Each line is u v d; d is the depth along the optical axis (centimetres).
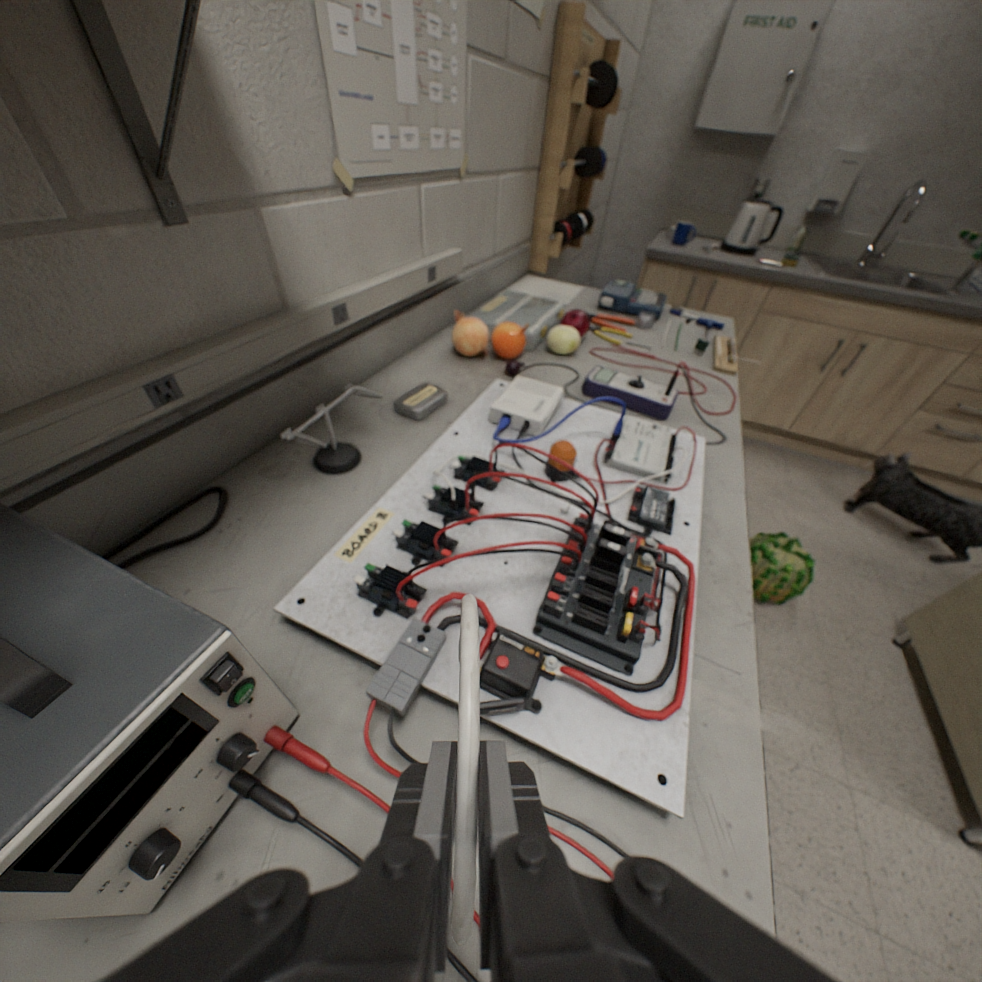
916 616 139.2
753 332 200.5
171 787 23.4
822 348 193.3
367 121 61.2
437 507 49.0
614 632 38.0
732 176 209.9
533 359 92.2
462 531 48.1
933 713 128.8
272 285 56.2
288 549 47.7
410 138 70.8
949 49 161.9
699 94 196.6
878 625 151.6
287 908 5.6
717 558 52.3
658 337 109.1
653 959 5.3
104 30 33.5
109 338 41.3
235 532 48.9
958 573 174.9
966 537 165.1
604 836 30.7
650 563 43.2
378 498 55.2
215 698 24.3
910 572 172.9
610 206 238.7
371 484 57.1
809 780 112.0
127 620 23.5
